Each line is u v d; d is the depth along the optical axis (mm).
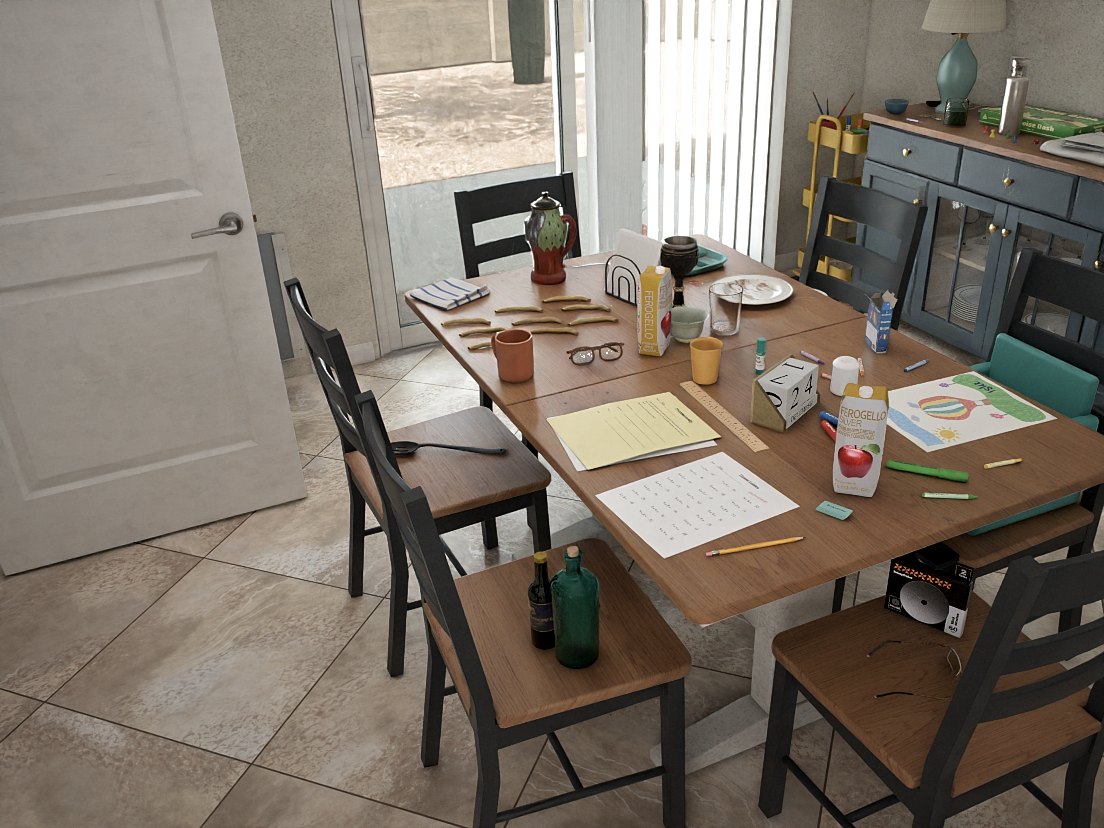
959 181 3545
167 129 2524
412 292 2592
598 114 3906
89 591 2780
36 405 2678
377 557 2863
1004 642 1298
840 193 2811
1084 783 1692
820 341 2249
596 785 1880
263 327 2849
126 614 2683
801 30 4261
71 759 2236
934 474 1726
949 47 4016
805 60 4334
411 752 2211
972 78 3713
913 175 3749
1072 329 3253
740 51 4064
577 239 3068
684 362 2183
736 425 1917
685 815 2031
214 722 2317
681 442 1860
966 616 1853
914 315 3917
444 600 1533
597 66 3818
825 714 1749
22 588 2806
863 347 2211
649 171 4196
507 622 1894
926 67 4152
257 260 2759
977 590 2619
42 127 2405
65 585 2809
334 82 3542
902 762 1558
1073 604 1303
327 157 3644
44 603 2741
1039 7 3597
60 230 2516
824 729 2219
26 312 2568
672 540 1599
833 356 2177
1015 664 1360
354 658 2490
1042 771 1623
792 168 4553
